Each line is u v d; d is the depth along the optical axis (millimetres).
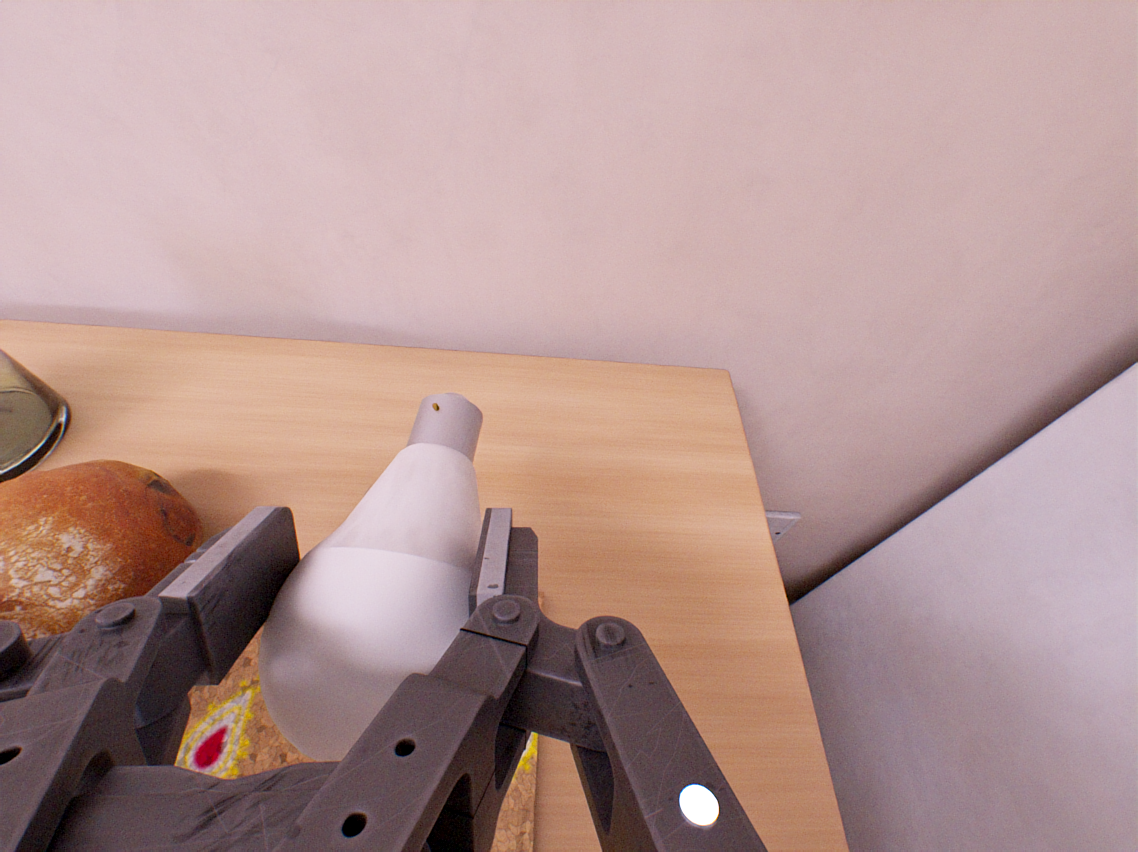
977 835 381
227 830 54
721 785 61
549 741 202
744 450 305
